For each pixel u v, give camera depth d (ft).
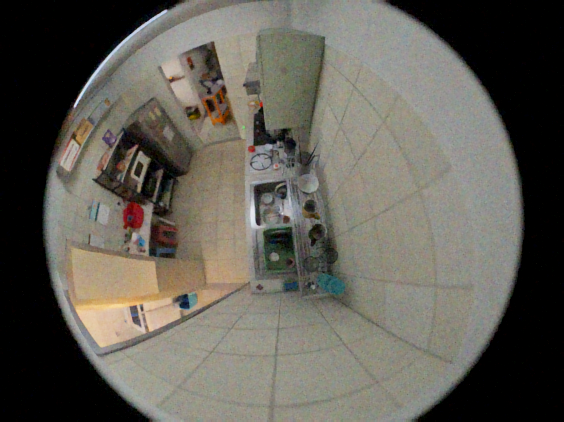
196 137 7.813
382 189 1.140
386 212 1.123
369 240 1.446
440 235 0.550
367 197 1.415
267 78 1.798
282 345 1.177
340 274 2.357
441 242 0.539
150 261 3.343
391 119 0.785
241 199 7.760
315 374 0.662
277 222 5.089
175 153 6.665
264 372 0.734
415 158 0.682
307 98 2.290
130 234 4.532
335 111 1.690
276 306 2.631
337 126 1.768
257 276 4.016
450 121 0.293
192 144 8.276
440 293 0.483
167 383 0.320
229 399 0.381
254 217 4.479
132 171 4.195
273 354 1.011
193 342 1.073
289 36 0.994
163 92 3.855
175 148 6.599
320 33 0.986
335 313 1.852
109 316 2.072
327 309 2.091
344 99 1.356
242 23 1.798
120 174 3.712
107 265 1.616
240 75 4.553
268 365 0.833
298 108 2.538
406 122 0.648
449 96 0.201
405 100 0.558
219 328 1.572
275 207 5.232
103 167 2.463
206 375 0.588
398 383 0.275
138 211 4.609
